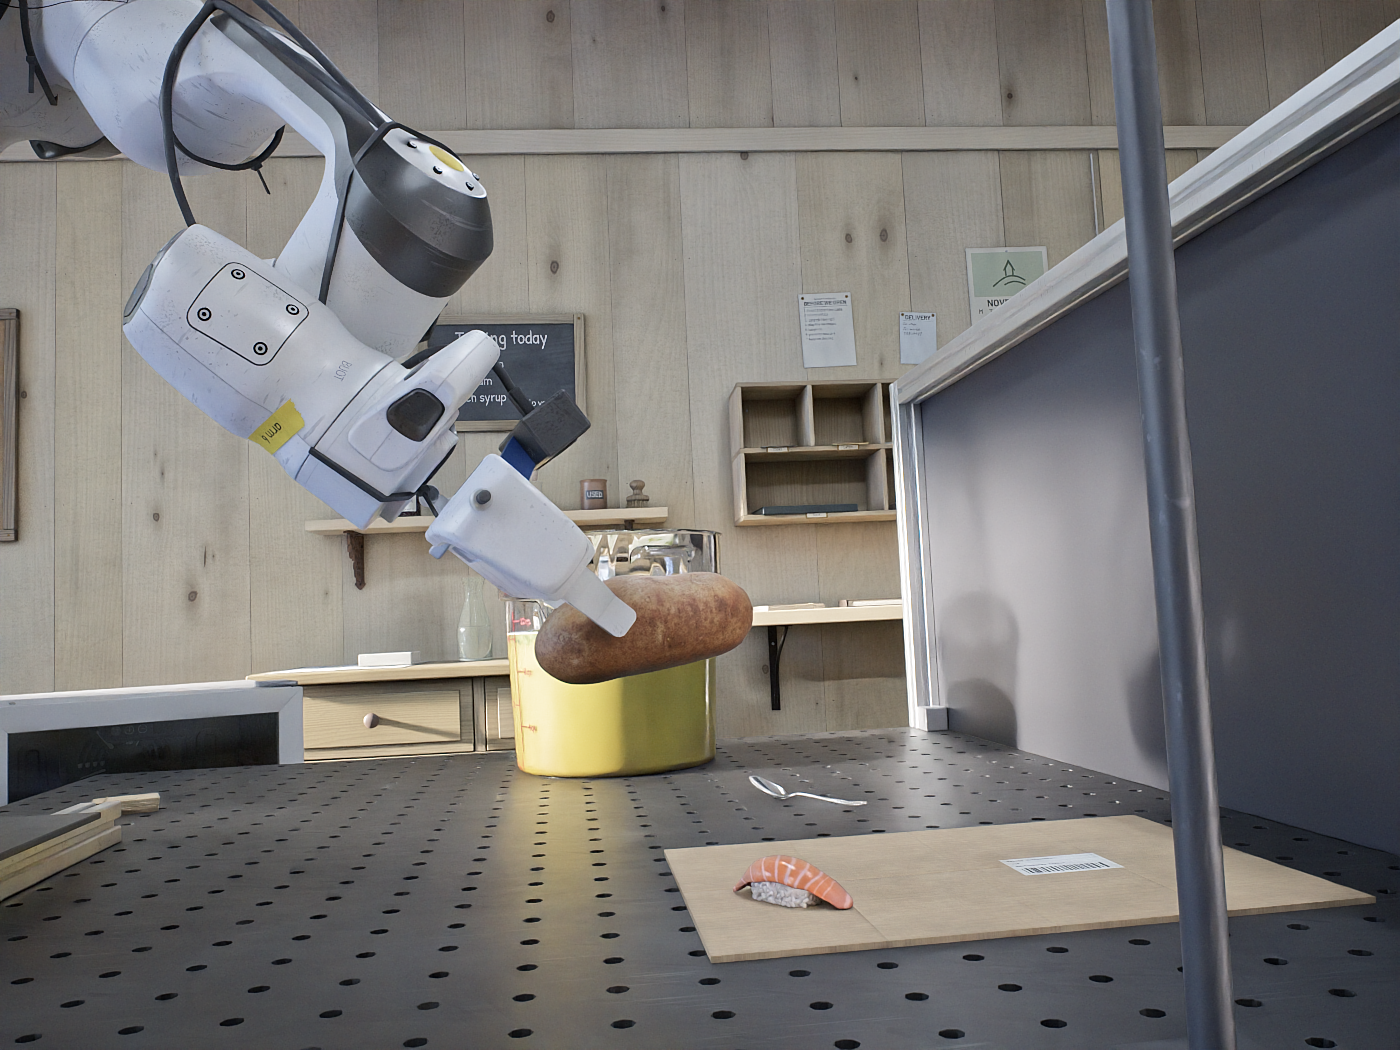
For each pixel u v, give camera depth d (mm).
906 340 3111
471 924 734
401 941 701
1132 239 457
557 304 3041
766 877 738
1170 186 989
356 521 610
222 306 568
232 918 775
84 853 1002
